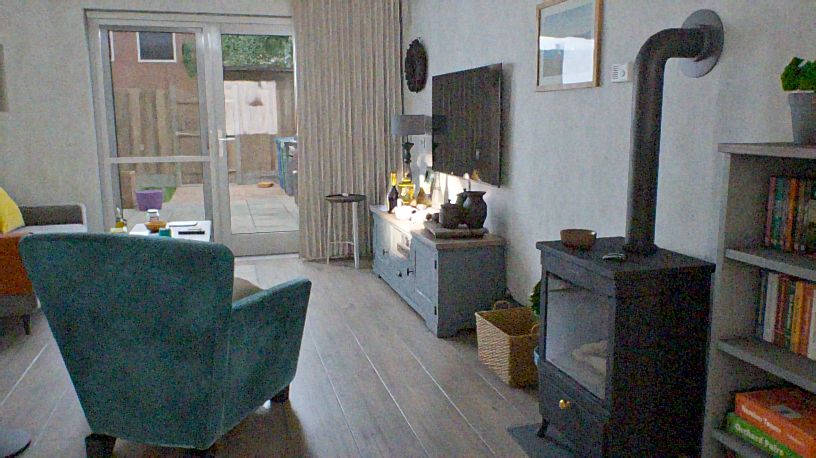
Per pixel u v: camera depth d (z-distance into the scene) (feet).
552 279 8.045
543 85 10.821
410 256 13.934
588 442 7.215
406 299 14.337
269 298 8.215
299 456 8.033
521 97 11.702
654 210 7.341
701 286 6.858
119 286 7.034
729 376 5.951
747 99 6.713
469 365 10.946
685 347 6.925
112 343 7.345
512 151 12.176
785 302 5.617
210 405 7.450
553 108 10.605
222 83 18.608
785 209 5.559
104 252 6.999
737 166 5.607
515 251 12.271
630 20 8.529
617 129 8.931
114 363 7.448
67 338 7.585
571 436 7.573
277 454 8.083
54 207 16.787
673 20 7.732
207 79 18.182
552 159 10.723
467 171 13.896
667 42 7.036
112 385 7.563
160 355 7.217
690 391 7.038
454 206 12.682
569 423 7.603
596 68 9.234
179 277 6.872
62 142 17.248
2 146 16.867
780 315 5.675
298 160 18.439
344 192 18.976
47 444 8.359
